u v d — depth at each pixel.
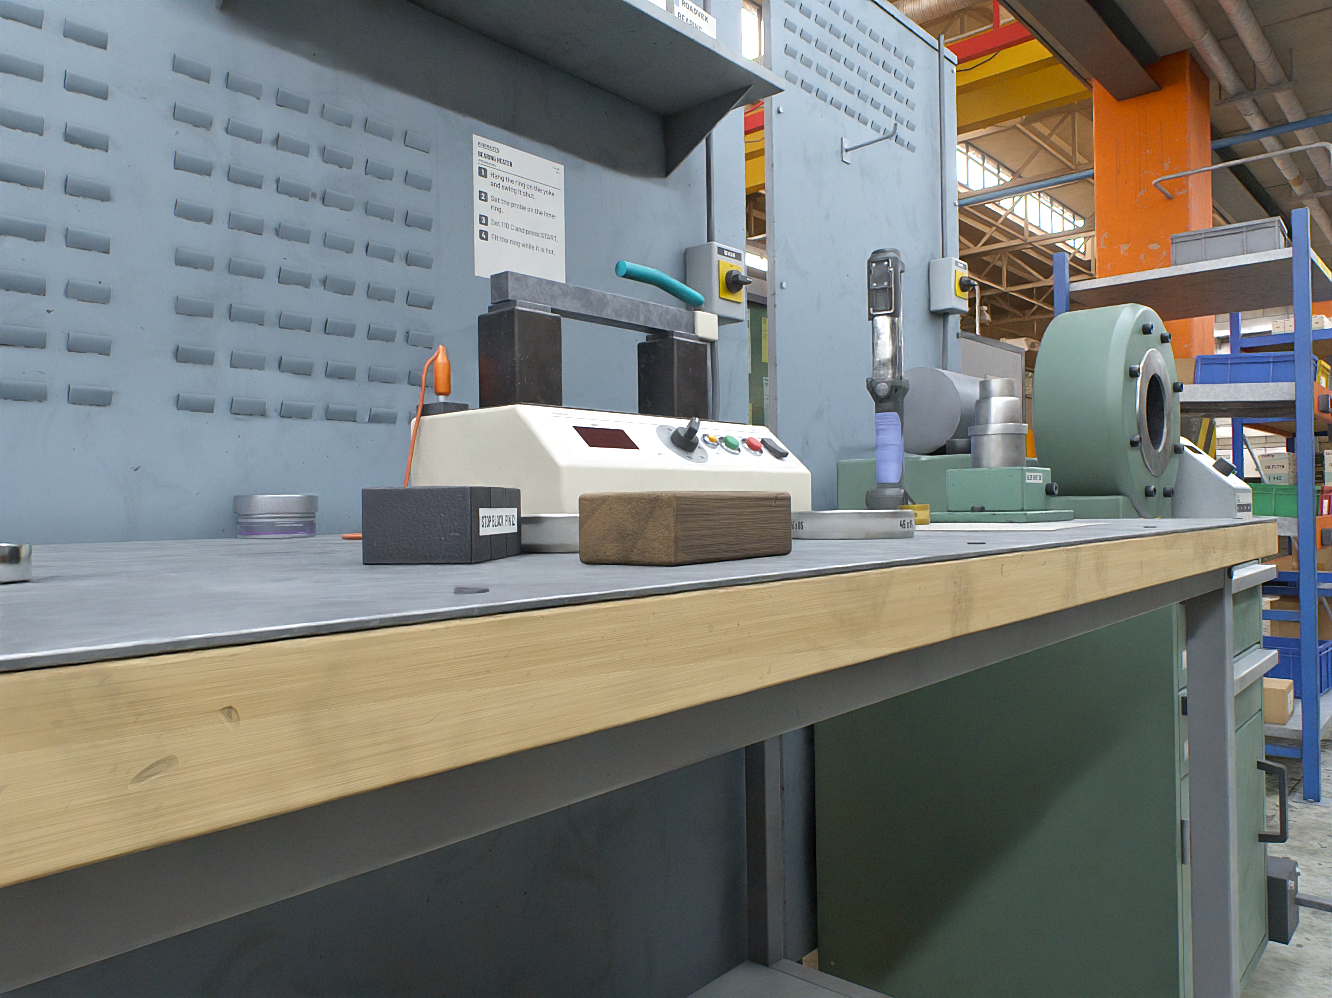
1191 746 1.075
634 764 0.339
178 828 0.184
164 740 0.183
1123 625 1.309
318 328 0.996
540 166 1.230
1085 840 1.343
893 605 0.401
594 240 1.302
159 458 0.876
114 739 0.176
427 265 1.097
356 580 0.328
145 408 0.868
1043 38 4.024
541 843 1.214
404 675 0.223
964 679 1.459
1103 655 1.326
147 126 0.873
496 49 1.180
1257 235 2.947
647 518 0.380
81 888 0.207
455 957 1.112
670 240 1.421
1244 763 1.596
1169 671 1.271
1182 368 3.062
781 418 1.633
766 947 1.461
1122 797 1.311
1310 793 2.763
